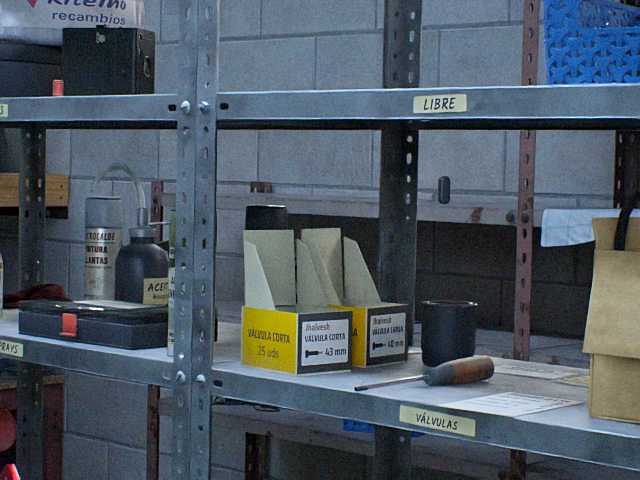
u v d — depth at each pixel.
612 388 1.636
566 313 3.545
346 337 1.965
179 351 2.016
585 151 3.499
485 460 3.244
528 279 3.125
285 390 1.884
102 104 2.118
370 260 3.958
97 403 4.752
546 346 3.256
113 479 4.706
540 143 3.584
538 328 3.600
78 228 4.797
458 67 3.747
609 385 1.638
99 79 2.354
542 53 3.575
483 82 3.696
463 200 3.745
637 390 1.616
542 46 3.575
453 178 3.765
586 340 1.630
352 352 2.025
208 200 1.970
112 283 2.612
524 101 1.628
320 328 1.936
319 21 4.065
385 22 2.284
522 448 1.640
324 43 4.054
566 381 1.921
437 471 3.821
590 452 1.580
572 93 1.586
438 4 3.785
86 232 2.614
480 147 3.706
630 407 1.622
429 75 3.810
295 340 1.917
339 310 1.985
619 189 3.402
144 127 2.669
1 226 5.083
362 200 3.575
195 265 1.990
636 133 3.389
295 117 1.863
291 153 4.147
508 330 3.557
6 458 5.094
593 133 3.483
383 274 2.257
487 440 1.672
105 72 2.351
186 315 2.004
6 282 5.070
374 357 2.024
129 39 2.339
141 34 2.353
